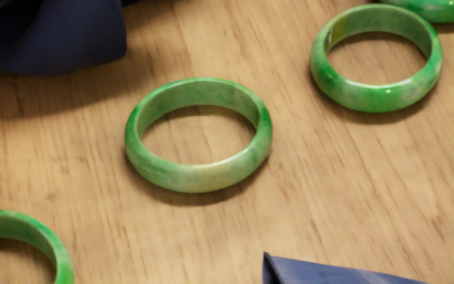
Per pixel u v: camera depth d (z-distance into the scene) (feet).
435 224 1.732
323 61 1.879
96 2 1.814
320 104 1.894
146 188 1.783
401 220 1.737
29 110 1.892
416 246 1.706
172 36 2.002
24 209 1.758
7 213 1.681
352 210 1.751
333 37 1.960
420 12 1.990
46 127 1.867
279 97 1.905
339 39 1.981
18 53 1.844
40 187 1.786
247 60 1.961
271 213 1.749
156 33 2.007
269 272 1.409
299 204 1.759
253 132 1.855
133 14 2.040
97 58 1.892
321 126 1.862
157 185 1.769
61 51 1.837
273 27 2.014
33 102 1.903
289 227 1.731
